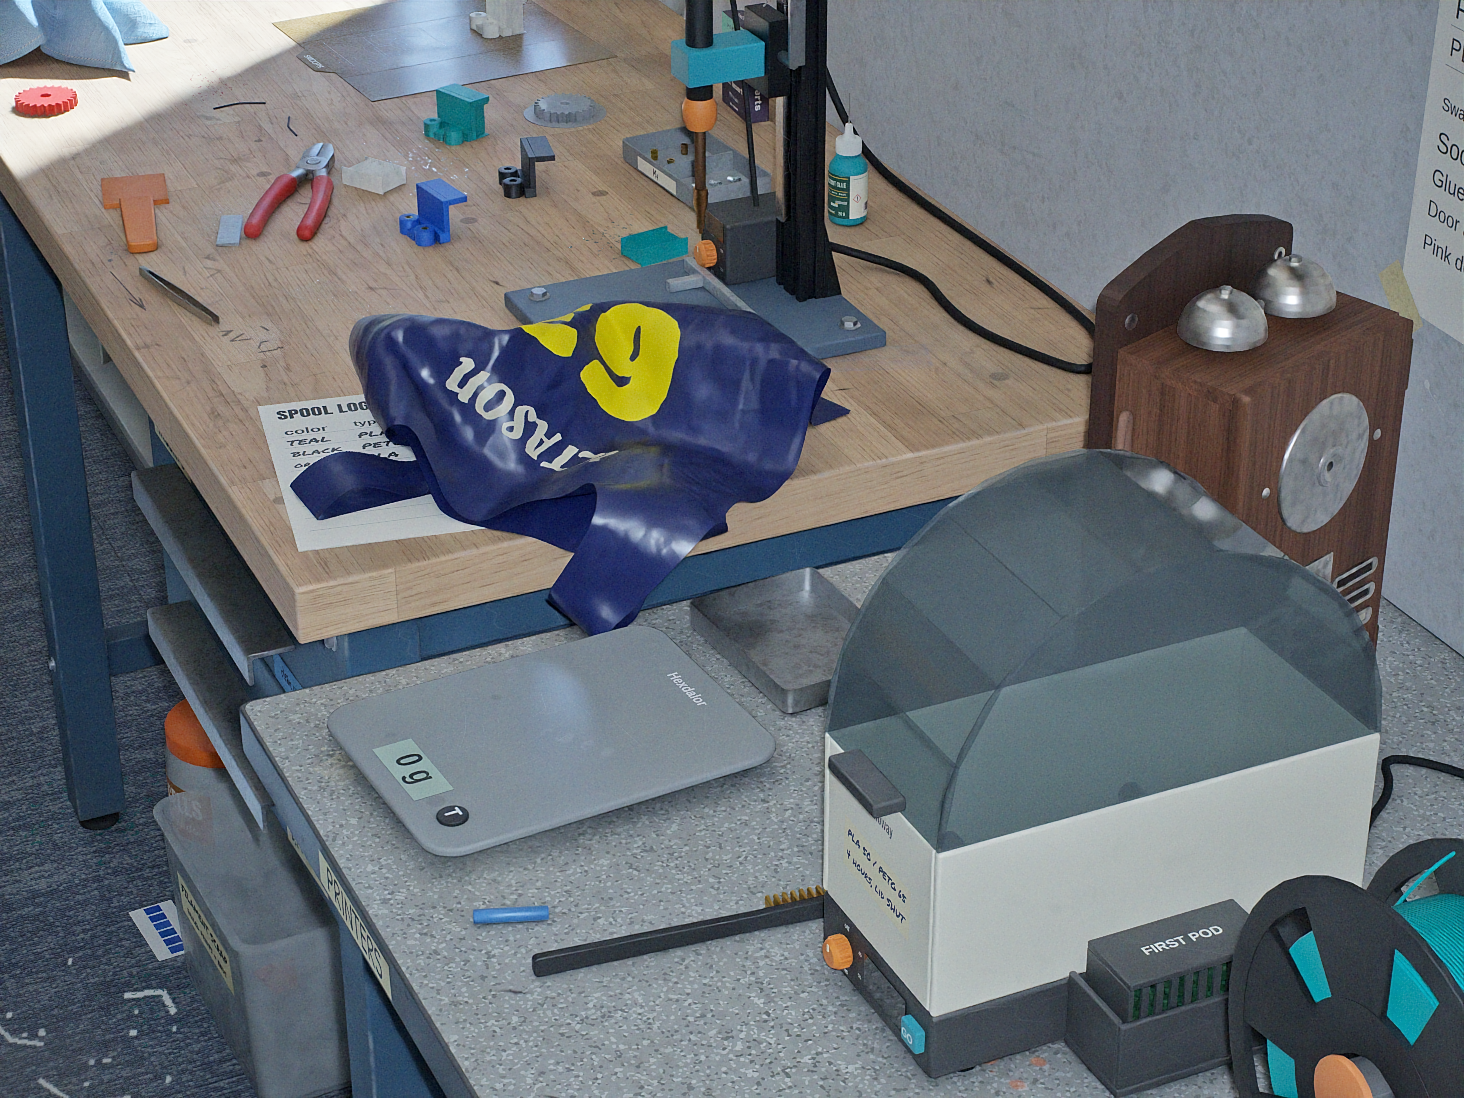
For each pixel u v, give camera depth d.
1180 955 1.424
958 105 2.261
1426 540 1.820
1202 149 1.960
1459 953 1.159
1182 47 1.957
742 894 1.585
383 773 1.657
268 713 1.747
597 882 1.595
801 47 1.993
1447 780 1.682
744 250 2.132
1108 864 1.423
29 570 3.536
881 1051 1.468
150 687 3.301
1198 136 1.961
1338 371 1.603
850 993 1.509
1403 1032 1.160
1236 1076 1.281
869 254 2.192
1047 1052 1.467
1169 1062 1.429
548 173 2.367
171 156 2.401
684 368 1.924
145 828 3.056
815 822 1.645
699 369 1.921
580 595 1.799
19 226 2.723
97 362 3.790
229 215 2.284
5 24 2.578
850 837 1.463
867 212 2.295
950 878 1.382
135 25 2.641
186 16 2.708
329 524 1.846
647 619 1.843
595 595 1.797
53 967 2.849
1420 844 1.227
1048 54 2.120
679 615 1.847
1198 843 1.443
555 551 1.845
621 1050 1.469
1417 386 1.795
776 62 2.019
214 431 1.962
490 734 1.692
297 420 1.975
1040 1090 1.441
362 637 1.860
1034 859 1.400
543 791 1.640
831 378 2.032
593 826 1.642
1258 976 1.246
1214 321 1.582
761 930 1.556
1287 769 1.447
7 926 2.907
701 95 2.018
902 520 2.017
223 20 2.698
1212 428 1.574
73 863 3.001
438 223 2.243
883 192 2.331
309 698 1.761
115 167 2.379
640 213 2.294
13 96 2.523
